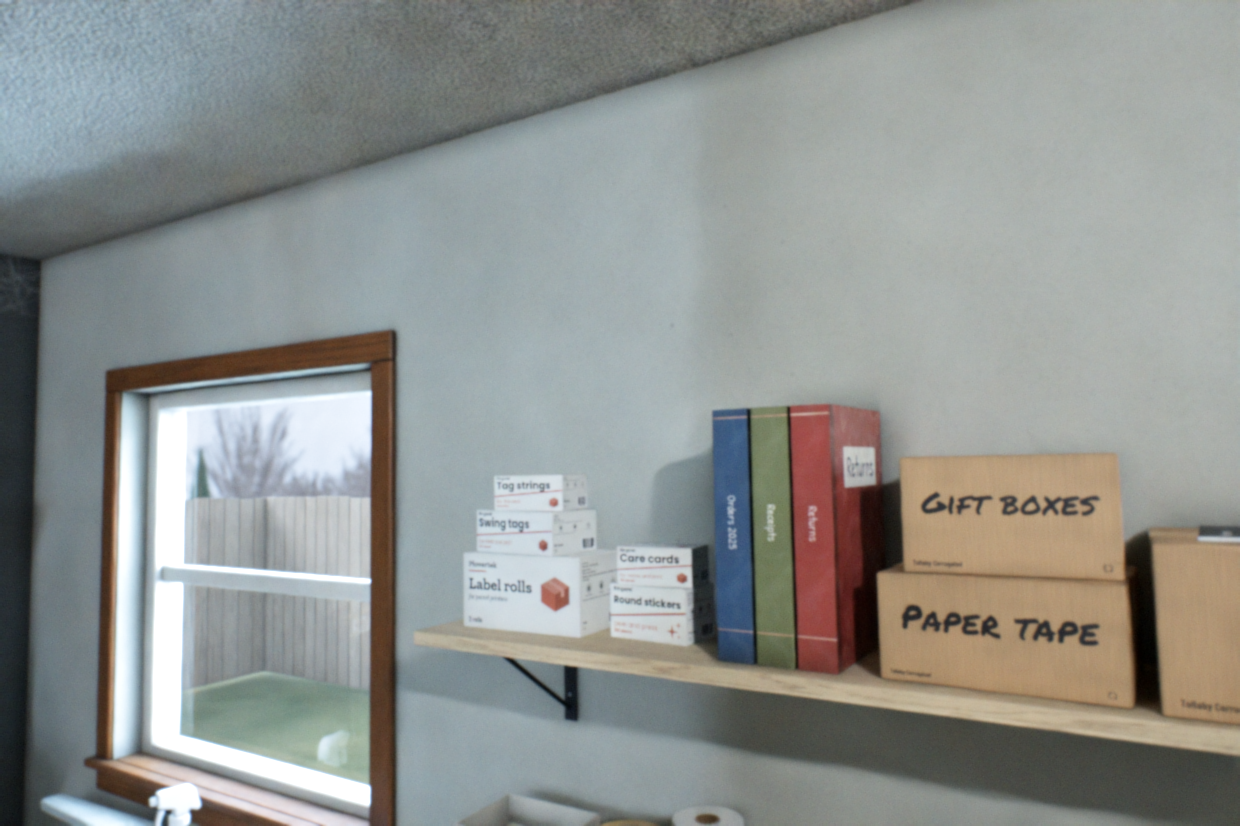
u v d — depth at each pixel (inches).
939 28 42.83
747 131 48.22
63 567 86.61
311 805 67.83
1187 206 36.84
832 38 45.81
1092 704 30.67
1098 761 37.54
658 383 50.47
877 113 44.29
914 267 42.88
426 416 60.47
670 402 49.97
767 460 37.66
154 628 81.97
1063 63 39.73
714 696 47.51
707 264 49.14
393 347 62.18
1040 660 31.55
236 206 73.94
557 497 46.34
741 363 47.68
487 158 58.64
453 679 57.85
